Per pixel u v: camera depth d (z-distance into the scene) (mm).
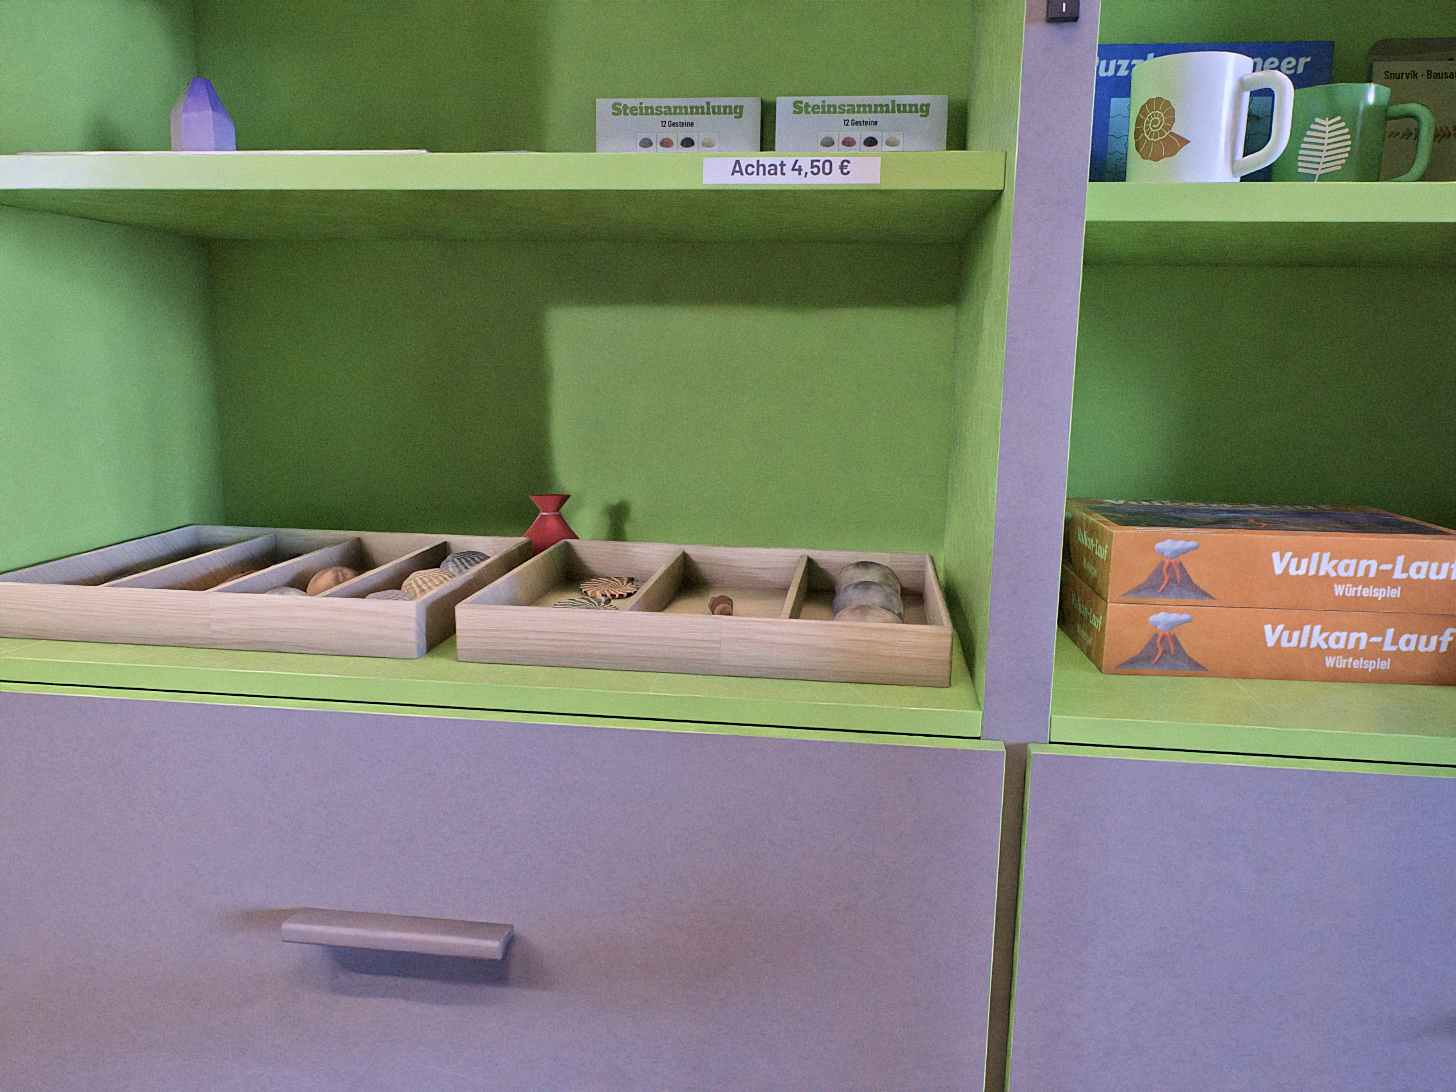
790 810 762
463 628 843
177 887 833
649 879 784
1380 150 874
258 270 1217
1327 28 1045
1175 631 837
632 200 831
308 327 1221
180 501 1187
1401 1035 735
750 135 1098
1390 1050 737
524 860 793
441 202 862
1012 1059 772
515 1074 824
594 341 1183
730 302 1158
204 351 1219
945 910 760
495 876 798
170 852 829
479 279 1188
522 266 1179
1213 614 833
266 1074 852
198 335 1207
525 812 787
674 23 1118
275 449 1250
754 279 1151
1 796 839
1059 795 736
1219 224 745
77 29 1008
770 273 1148
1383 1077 741
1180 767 723
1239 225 749
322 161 797
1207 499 1132
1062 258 698
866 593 931
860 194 777
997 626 743
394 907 813
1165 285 1102
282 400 1239
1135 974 750
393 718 787
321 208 915
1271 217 725
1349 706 778
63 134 996
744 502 1193
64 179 824
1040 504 726
